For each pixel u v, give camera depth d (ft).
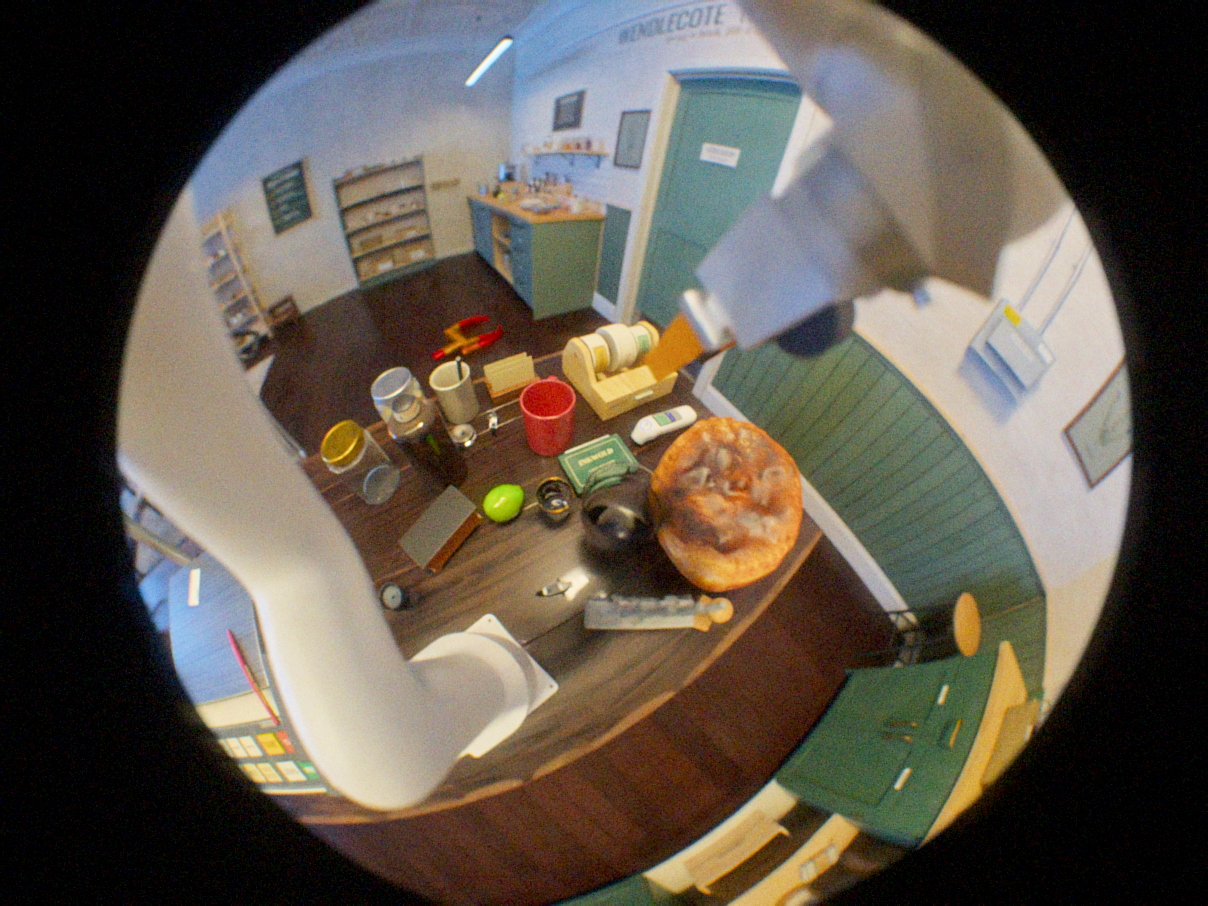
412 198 7.417
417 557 0.921
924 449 2.731
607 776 2.044
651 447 1.652
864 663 3.092
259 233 3.275
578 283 7.470
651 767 2.178
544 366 1.943
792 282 0.321
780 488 1.115
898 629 3.446
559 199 6.250
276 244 4.238
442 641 0.704
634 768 2.157
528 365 1.662
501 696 0.590
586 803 1.714
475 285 8.707
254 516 0.166
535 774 0.585
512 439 1.542
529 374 1.720
